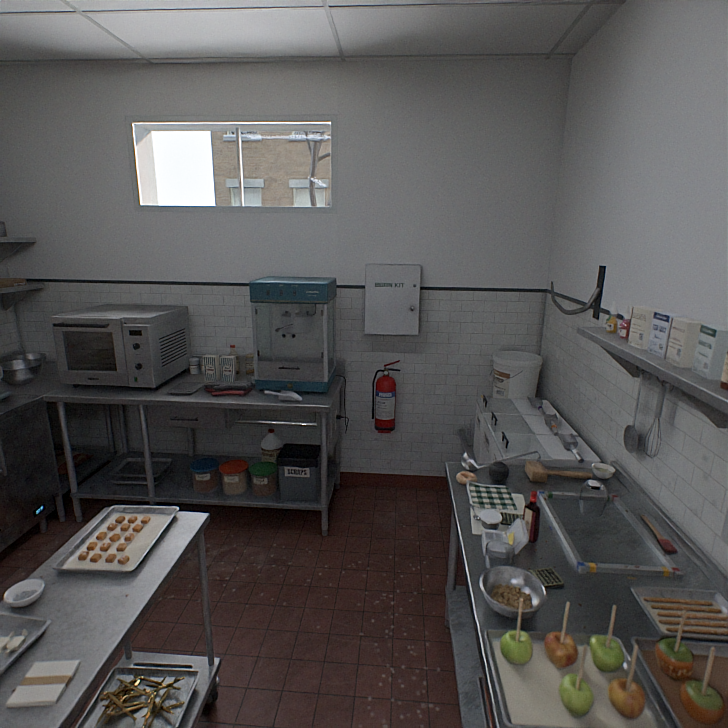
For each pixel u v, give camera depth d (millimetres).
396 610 2377
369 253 3137
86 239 3253
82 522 3070
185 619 2303
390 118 2919
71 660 1103
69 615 1233
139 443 3629
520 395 2982
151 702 1632
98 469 3715
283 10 2236
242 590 2498
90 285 3335
